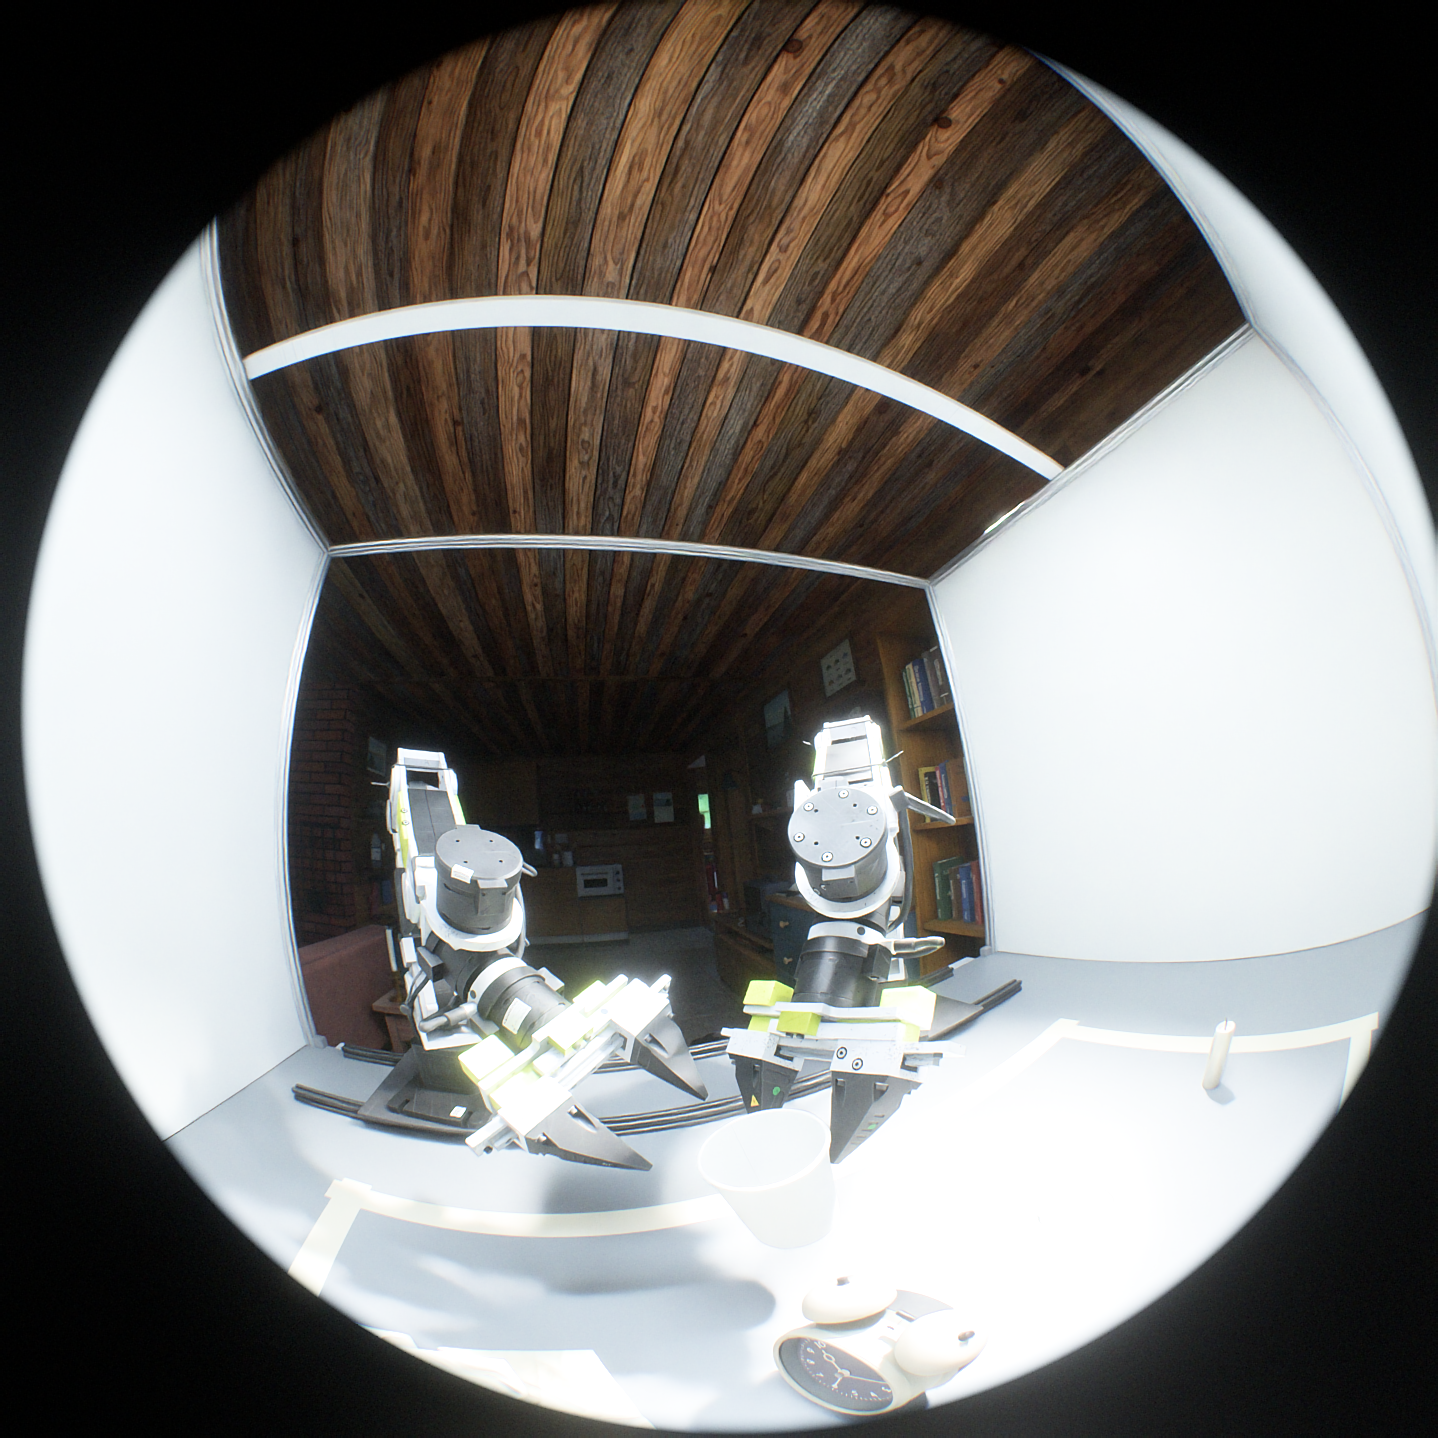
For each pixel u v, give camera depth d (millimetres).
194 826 226
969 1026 495
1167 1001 312
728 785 3292
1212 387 265
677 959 3767
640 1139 329
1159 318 484
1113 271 428
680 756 5813
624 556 1701
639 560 1754
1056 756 690
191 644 233
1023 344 776
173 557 172
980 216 438
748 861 4440
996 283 610
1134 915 492
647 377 932
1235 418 250
